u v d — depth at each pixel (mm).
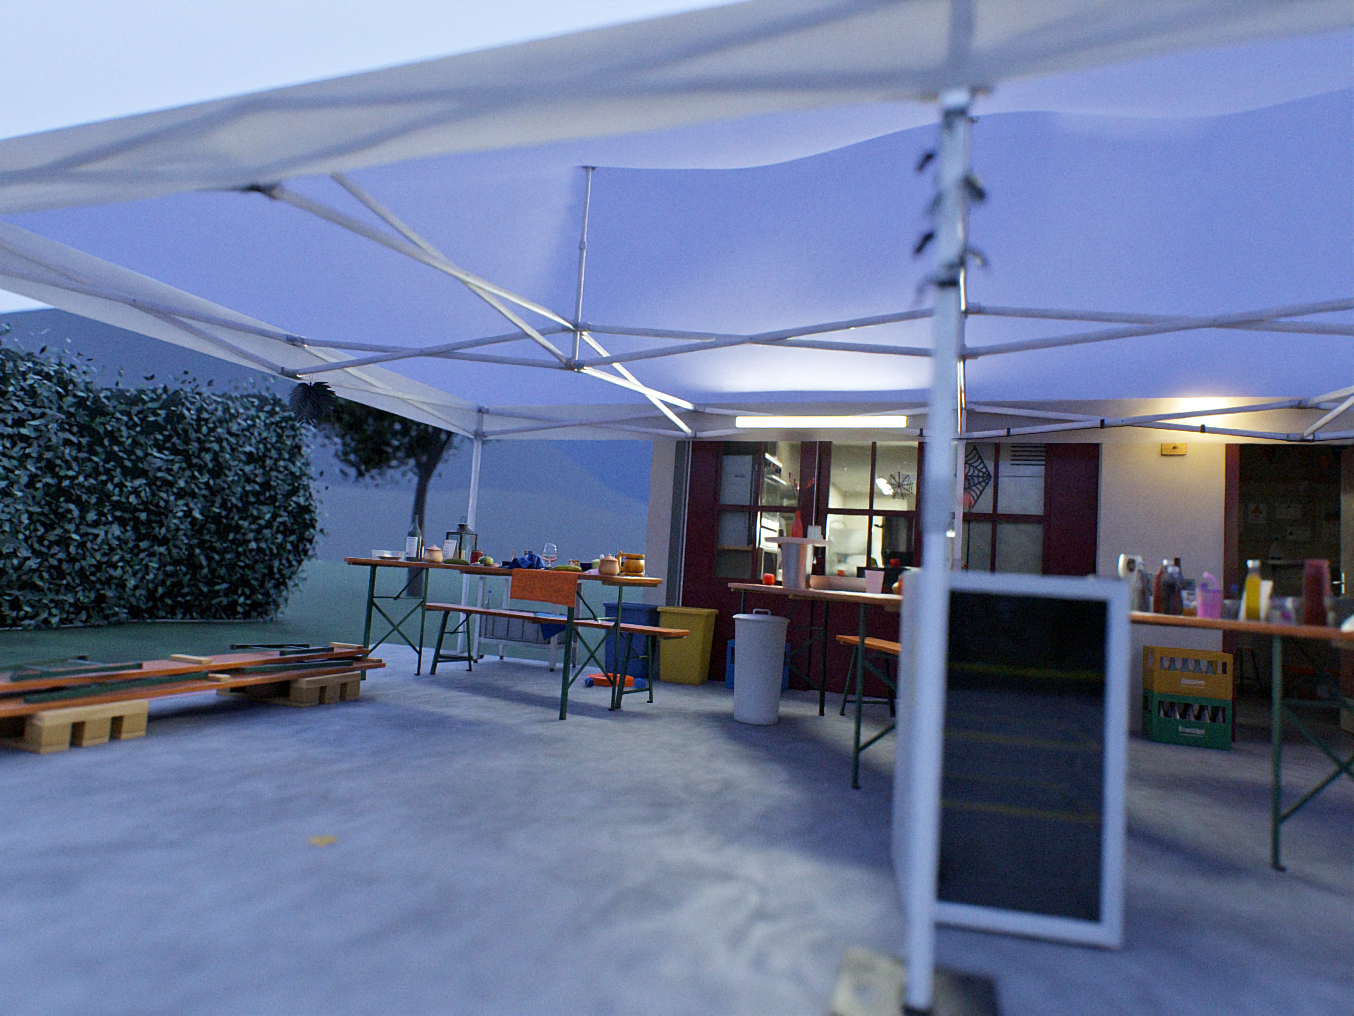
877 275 4441
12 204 2600
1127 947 1892
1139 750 4451
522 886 2014
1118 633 1910
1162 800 3343
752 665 4473
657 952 1712
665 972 1629
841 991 1523
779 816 2757
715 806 2826
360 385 5368
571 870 2142
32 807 2353
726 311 4951
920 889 1526
